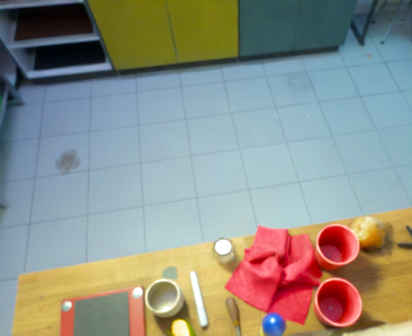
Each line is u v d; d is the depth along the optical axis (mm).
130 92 2370
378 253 884
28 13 2207
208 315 799
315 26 2339
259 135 2219
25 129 2191
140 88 2391
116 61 2277
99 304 784
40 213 1911
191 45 2281
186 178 2047
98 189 1995
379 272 860
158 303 798
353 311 748
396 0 2832
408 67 2569
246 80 2457
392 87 2462
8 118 2230
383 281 849
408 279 853
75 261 1785
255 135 2218
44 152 2109
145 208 1944
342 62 2575
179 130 2221
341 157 2153
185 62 2455
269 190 2023
